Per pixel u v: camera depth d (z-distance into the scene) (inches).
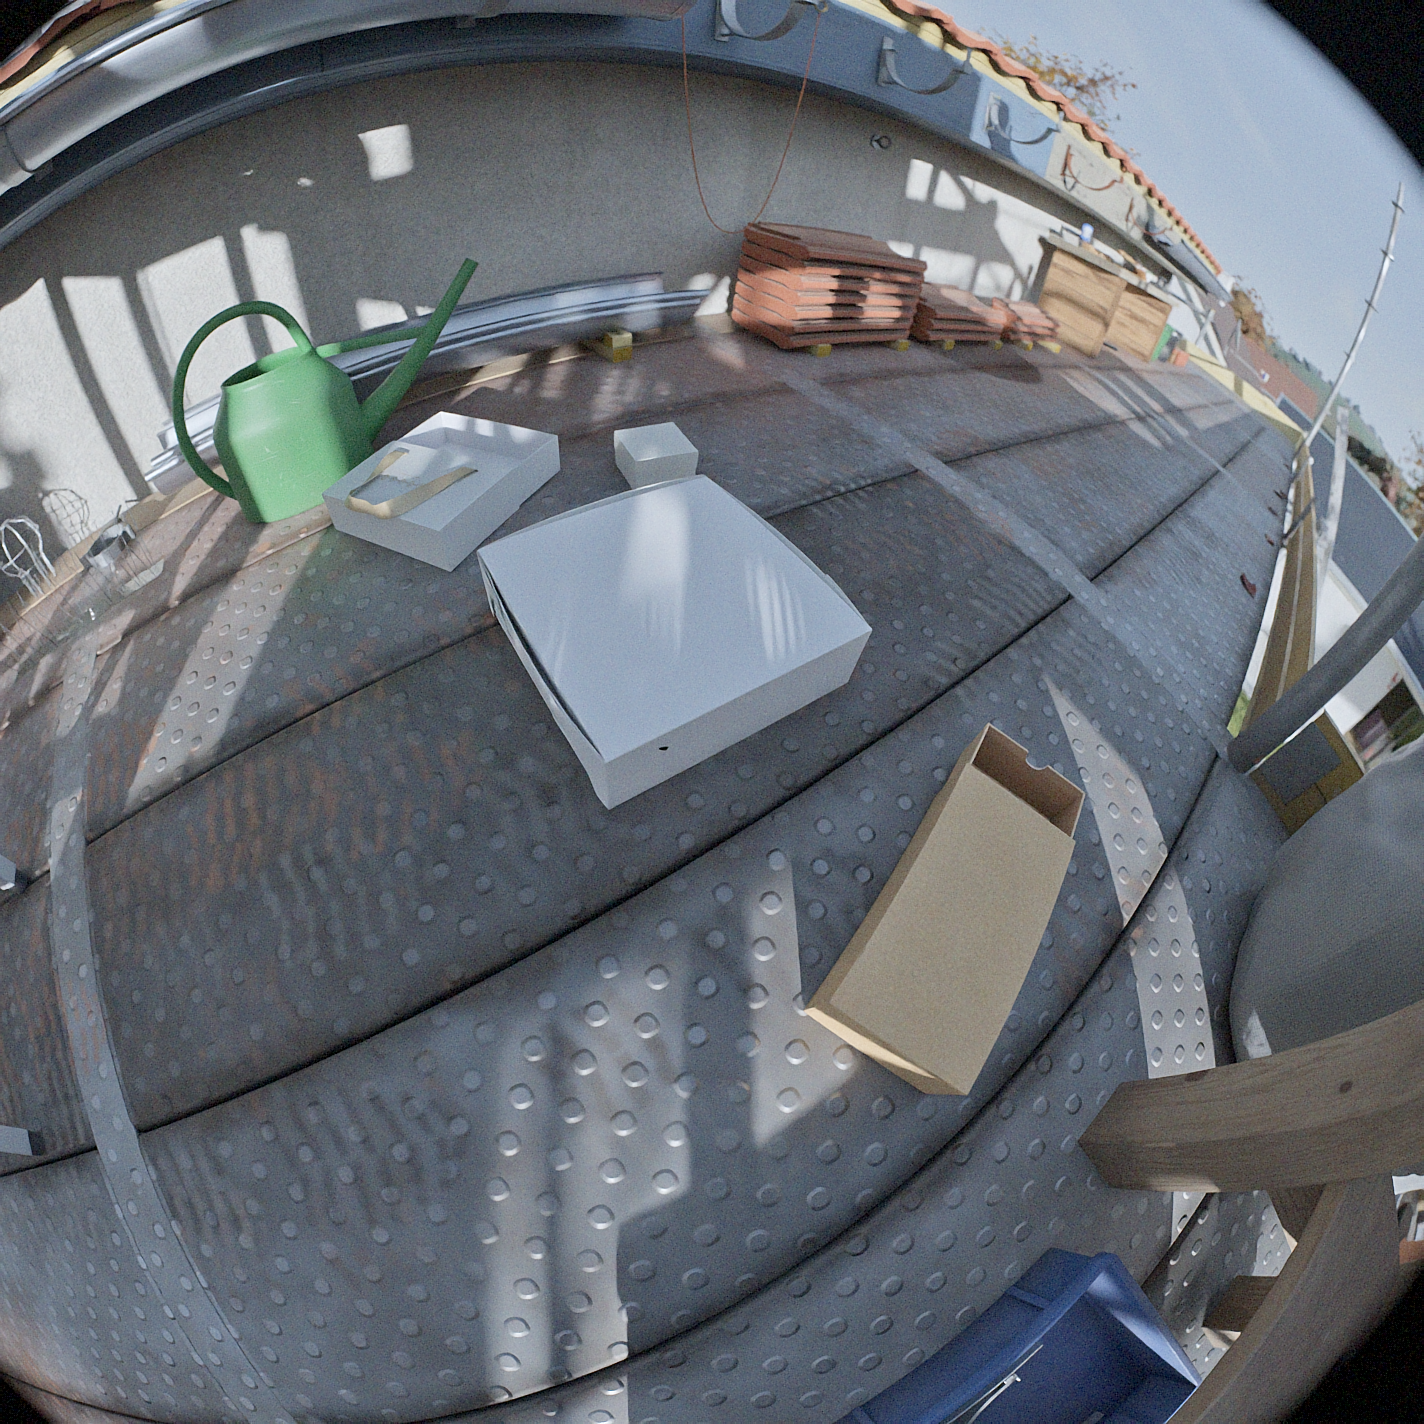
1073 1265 7.90
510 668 20.19
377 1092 12.14
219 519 25.54
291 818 16.38
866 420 33.16
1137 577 26.83
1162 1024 13.21
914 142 35.28
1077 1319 7.42
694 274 41.00
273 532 24.63
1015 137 27.52
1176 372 79.46
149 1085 10.56
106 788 16.03
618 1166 11.70
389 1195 10.51
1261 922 12.18
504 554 19.07
